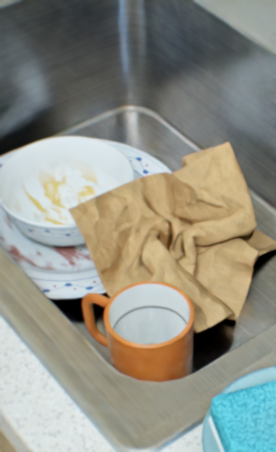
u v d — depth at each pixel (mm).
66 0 1103
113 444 653
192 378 695
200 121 1166
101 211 992
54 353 705
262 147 1087
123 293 888
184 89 1165
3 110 1126
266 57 1016
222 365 705
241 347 718
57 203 1090
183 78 1157
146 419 668
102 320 987
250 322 993
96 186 1098
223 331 983
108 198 1004
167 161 1173
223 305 964
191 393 686
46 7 1090
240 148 1122
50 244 1019
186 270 993
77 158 1099
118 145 1156
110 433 657
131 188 1023
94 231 980
